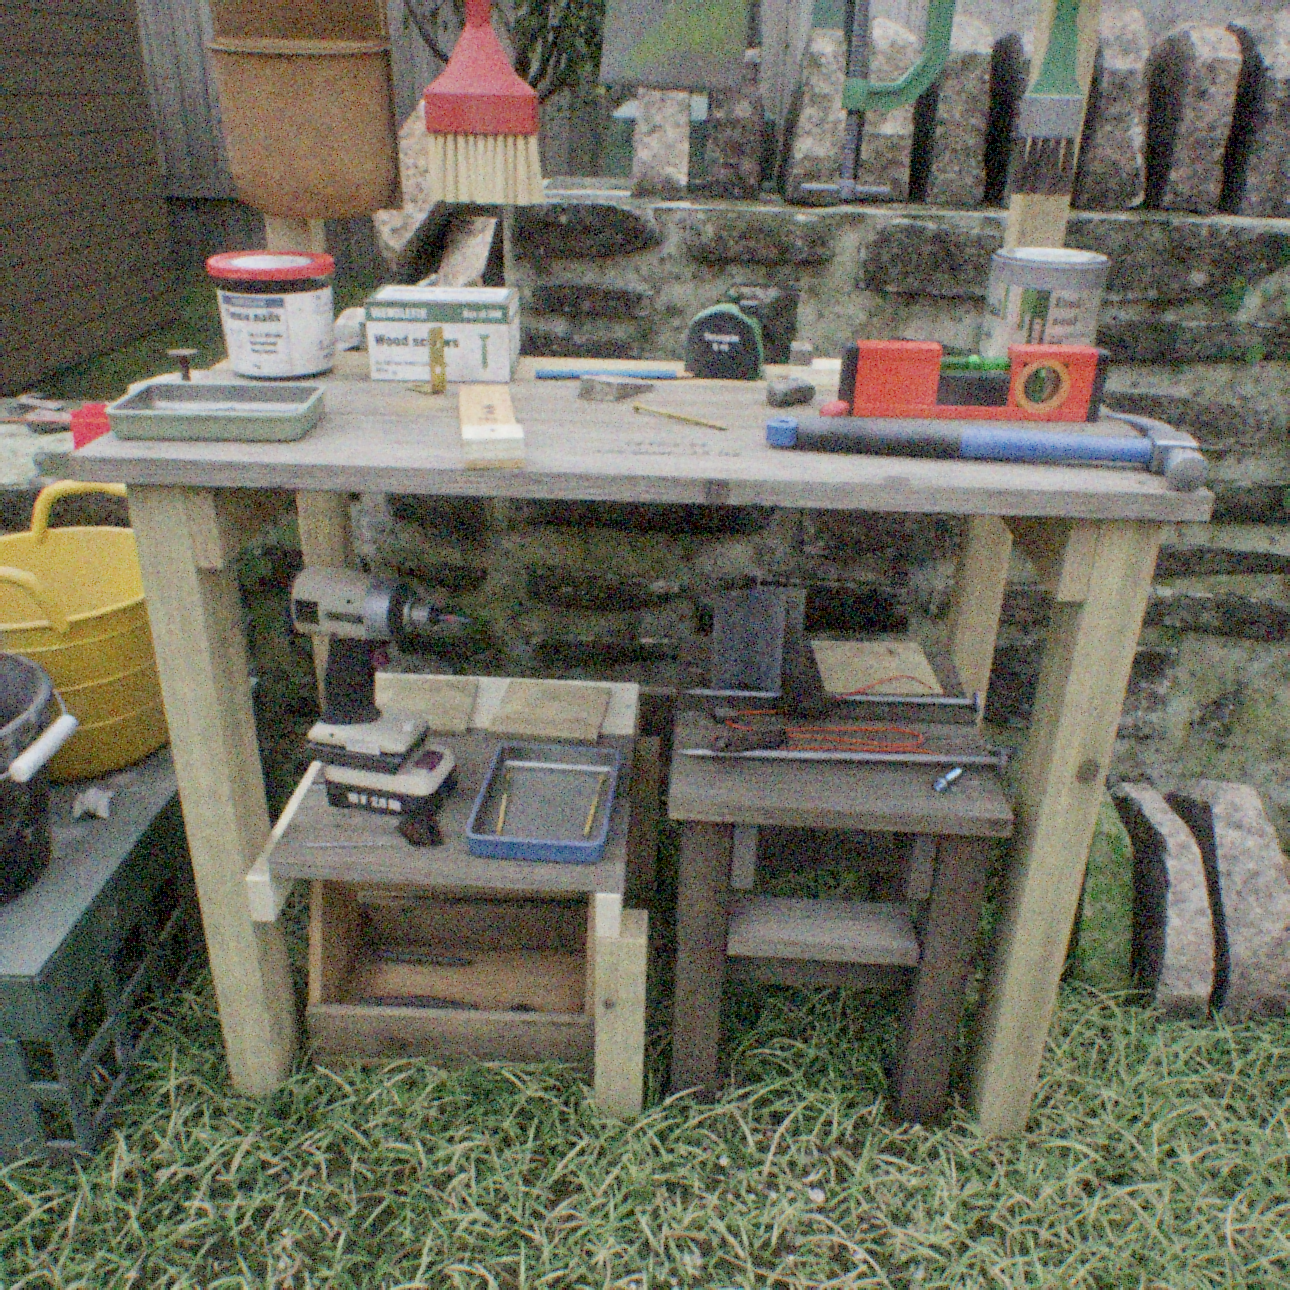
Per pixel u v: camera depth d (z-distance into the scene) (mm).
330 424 966
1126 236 1314
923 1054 1131
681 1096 1176
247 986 1120
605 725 1287
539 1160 1129
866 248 1352
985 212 1367
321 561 1333
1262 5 1602
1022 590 1490
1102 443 887
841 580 1514
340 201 1100
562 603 1532
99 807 1215
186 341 4579
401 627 1044
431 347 1047
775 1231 1052
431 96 1050
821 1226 1056
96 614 1171
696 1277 1016
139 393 960
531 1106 1177
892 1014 1254
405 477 867
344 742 1097
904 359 1007
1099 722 951
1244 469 1418
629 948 1077
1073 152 1064
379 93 1072
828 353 1404
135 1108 1171
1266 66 1345
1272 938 1281
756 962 1155
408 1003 1275
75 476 879
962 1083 1190
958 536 1467
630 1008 1109
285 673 1608
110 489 1354
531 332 1393
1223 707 1529
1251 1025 1291
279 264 1079
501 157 1072
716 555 1511
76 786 1262
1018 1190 1106
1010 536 1281
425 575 1529
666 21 1018
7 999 1014
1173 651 1505
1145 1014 1267
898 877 1360
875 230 1346
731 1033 1267
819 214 1339
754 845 1038
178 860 1277
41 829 1099
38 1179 1076
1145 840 1350
